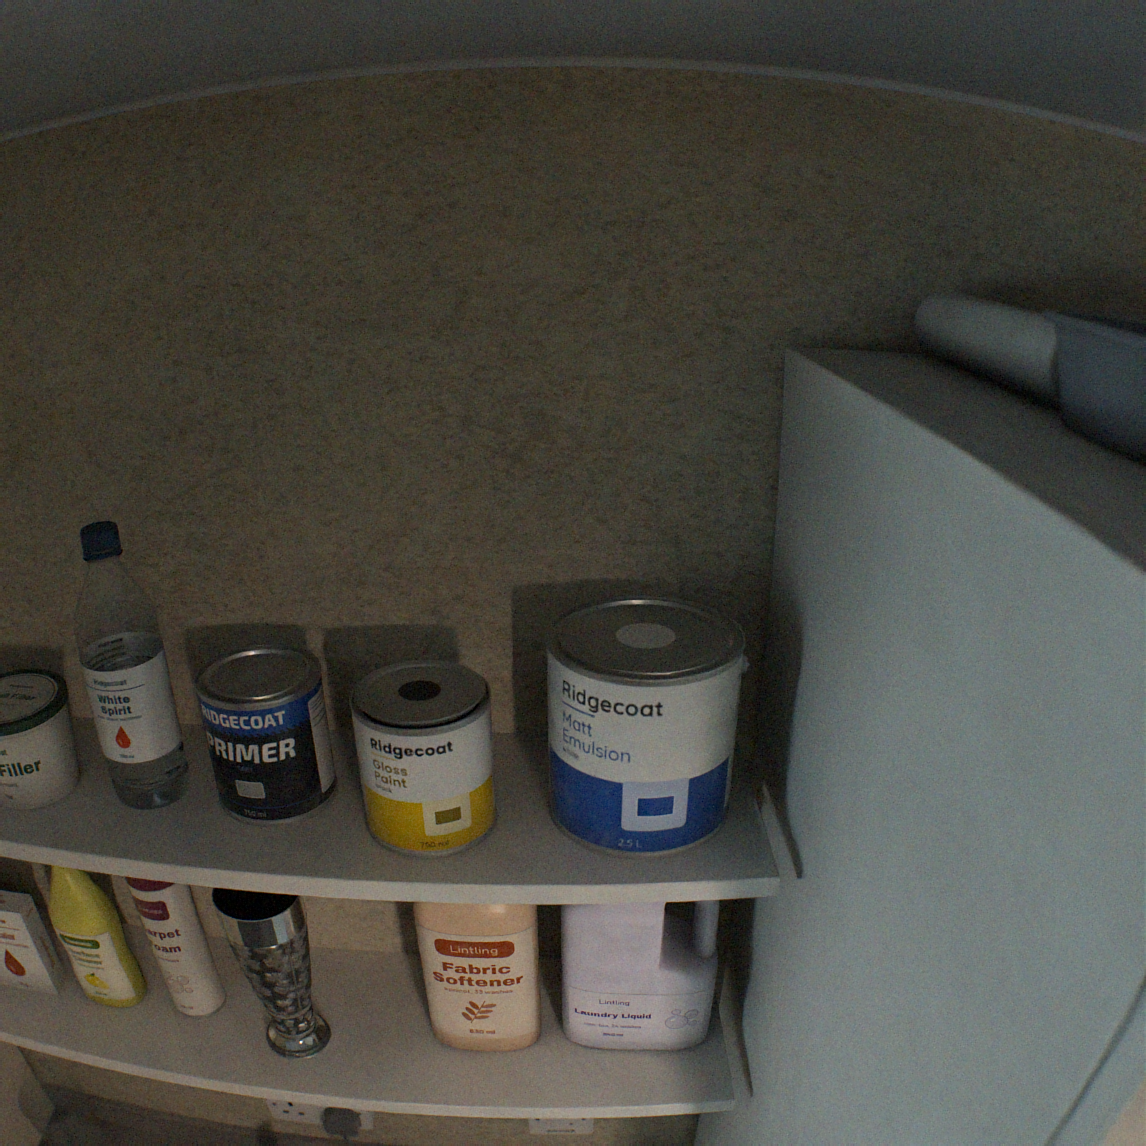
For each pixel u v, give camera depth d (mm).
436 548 792
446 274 710
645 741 640
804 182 684
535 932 783
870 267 709
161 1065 756
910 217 693
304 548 790
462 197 687
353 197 684
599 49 616
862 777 533
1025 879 314
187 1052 780
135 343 720
